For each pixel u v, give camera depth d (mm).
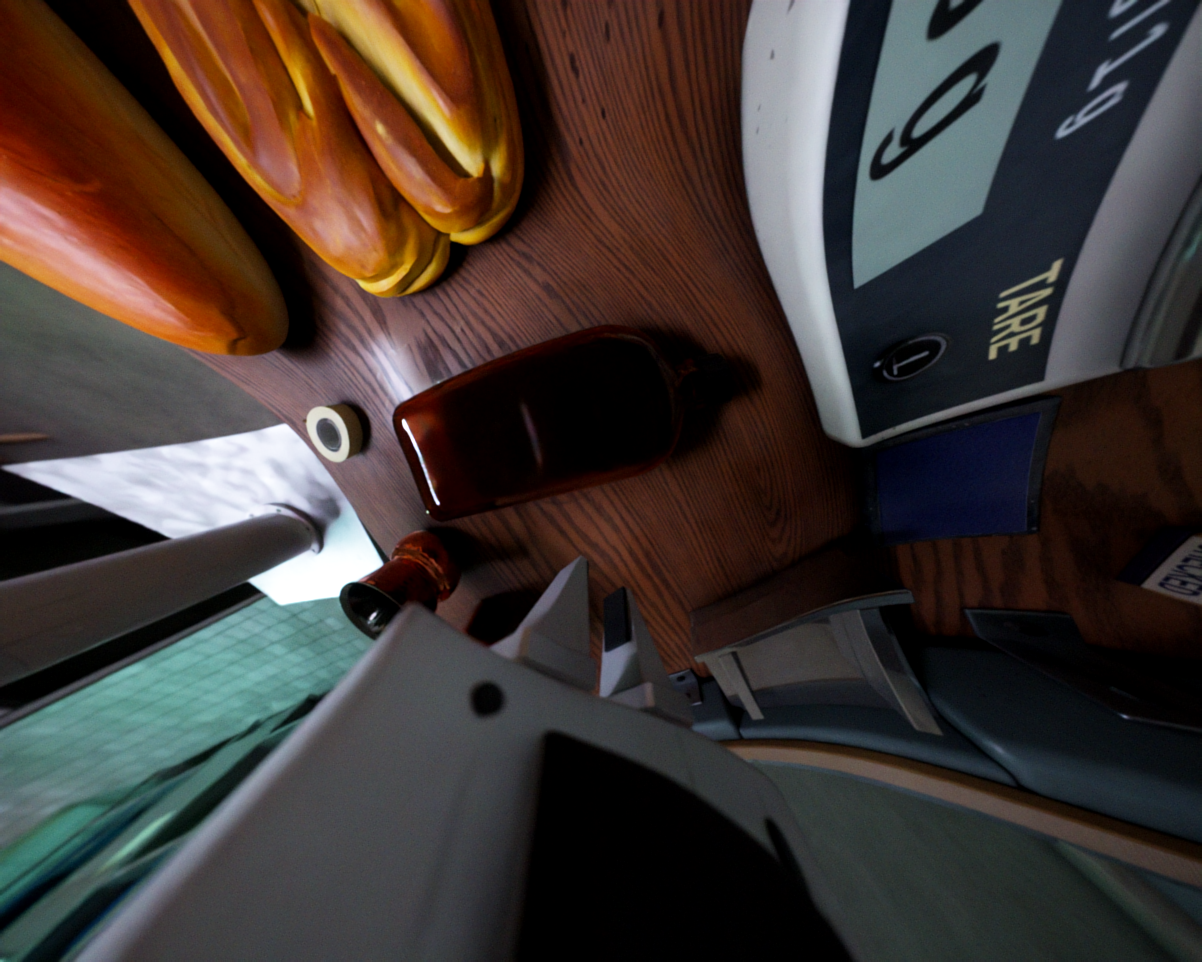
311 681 2415
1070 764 203
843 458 196
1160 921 734
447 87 117
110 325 1192
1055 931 825
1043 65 102
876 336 124
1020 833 884
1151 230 113
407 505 259
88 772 2931
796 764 260
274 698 2545
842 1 99
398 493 255
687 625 276
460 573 256
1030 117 104
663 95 136
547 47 137
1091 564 209
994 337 122
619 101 138
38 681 1383
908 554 221
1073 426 177
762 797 72
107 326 1196
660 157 142
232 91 127
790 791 984
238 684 2446
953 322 121
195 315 172
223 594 1651
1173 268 112
